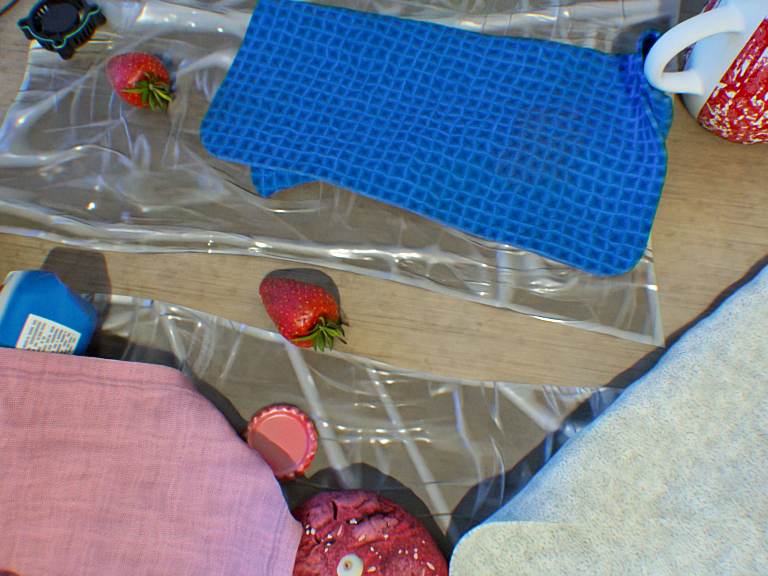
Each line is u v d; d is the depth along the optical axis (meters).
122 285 0.324
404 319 0.312
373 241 0.327
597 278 0.316
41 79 0.375
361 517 0.255
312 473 0.287
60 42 0.370
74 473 0.274
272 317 0.296
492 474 0.284
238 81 0.363
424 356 0.305
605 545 0.268
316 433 0.291
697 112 0.336
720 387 0.284
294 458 0.289
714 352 0.288
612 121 0.339
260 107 0.354
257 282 0.322
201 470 0.275
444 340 0.307
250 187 0.342
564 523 0.250
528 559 0.268
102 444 0.279
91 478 0.276
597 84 0.349
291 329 0.288
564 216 0.324
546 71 0.350
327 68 0.361
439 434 0.291
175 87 0.369
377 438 0.291
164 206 0.339
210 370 0.306
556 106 0.342
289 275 0.323
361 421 0.294
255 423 0.293
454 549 0.256
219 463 0.274
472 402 0.296
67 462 0.272
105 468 0.278
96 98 0.368
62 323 0.279
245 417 0.297
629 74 0.348
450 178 0.330
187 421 0.282
